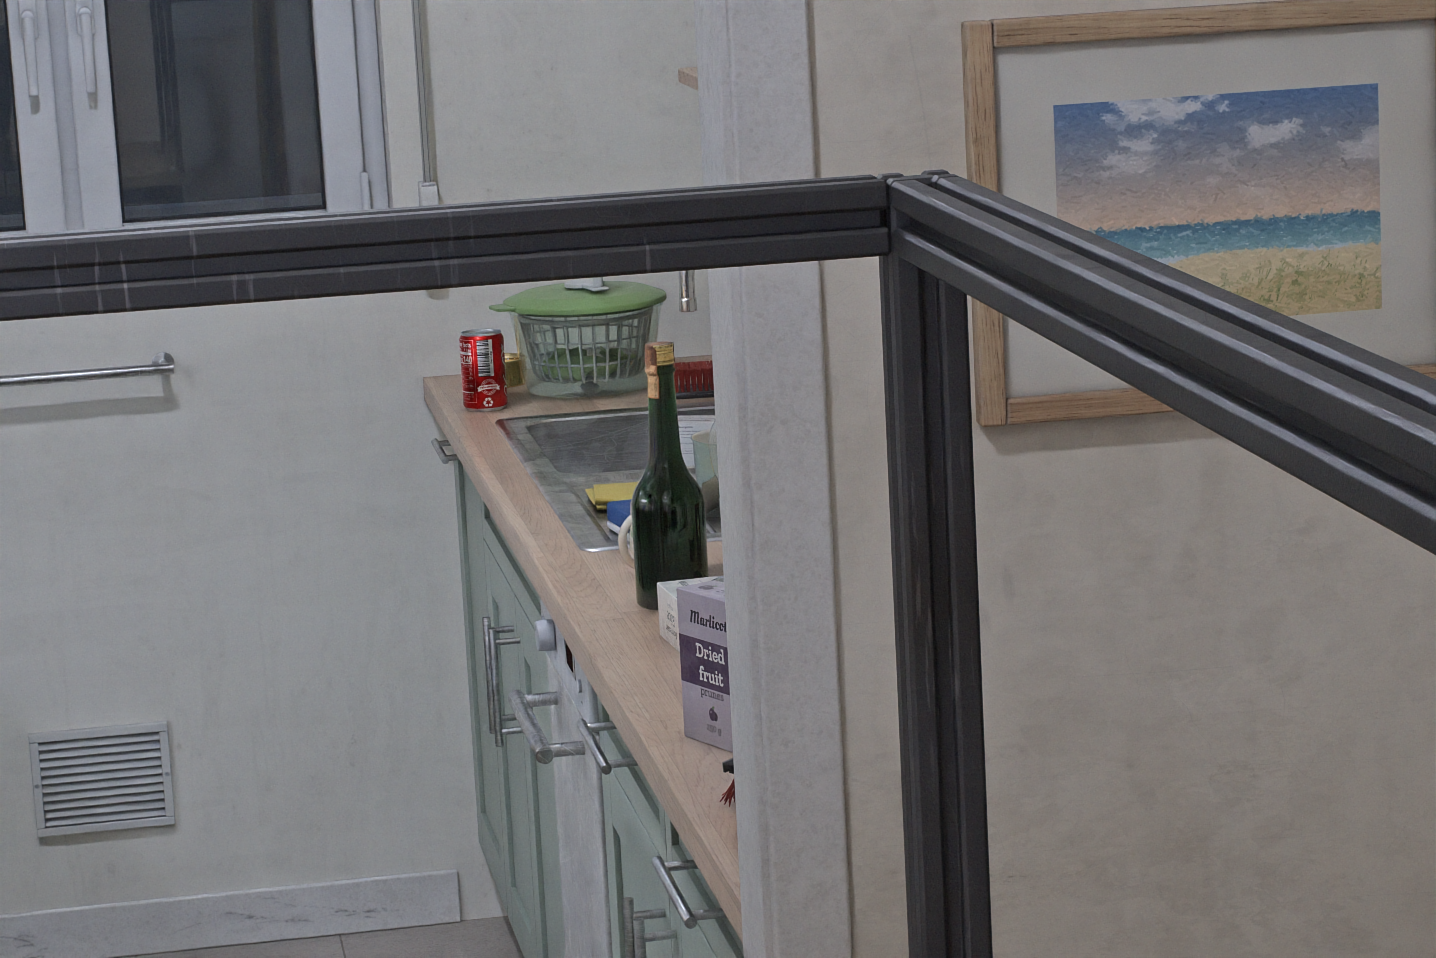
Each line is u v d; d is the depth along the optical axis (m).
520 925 5.392
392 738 5.929
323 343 5.794
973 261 0.894
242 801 5.905
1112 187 2.694
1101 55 2.675
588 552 4.447
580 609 4.145
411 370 5.827
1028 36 2.655
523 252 0.956
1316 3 2.688
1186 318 0.709
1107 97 2.681
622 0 5.779
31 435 5.740
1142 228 2.704
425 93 5.717
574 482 4.898
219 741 5.880
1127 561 2.761
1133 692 2.781
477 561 5.678
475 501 5.628
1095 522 2.751
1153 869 2.810
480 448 5.179
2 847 5.850
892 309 0.975
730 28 2.626
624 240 0.960
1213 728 2.798
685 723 3.570
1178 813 2.805
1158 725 2.789
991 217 0.878
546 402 5.532
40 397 5.732
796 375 2.678
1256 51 2.695
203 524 5.813
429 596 5.898
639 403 5.481
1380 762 2.827
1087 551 2.754
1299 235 2.726
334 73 5.774
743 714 2.773
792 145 2.647
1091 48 2.673
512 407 5.504
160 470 5.785
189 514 5.806
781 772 2.731
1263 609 2.787
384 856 5.962
